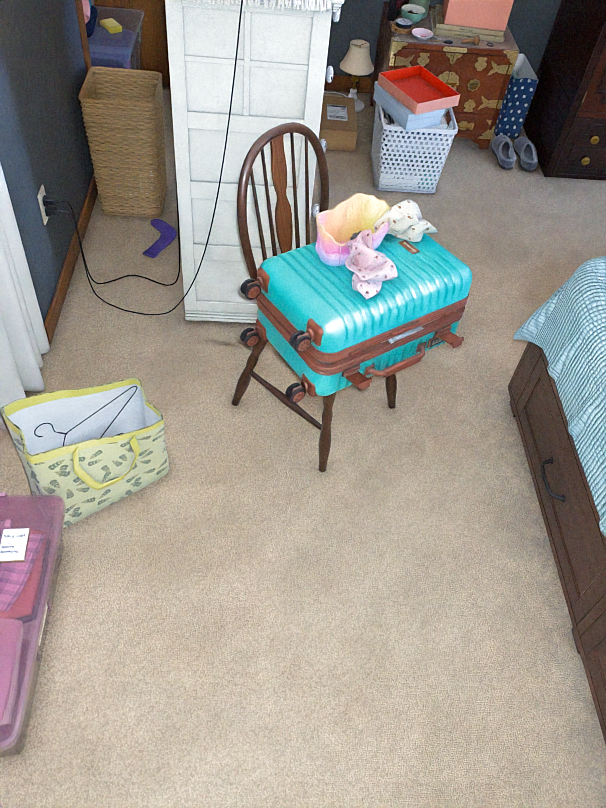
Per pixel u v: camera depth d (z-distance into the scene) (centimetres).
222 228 227.7
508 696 177.7
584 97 312.5
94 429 201.1
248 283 176.8
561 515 196.9
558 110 331.7
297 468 217.8
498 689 178.6
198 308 253.1
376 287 168.4
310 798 159.1
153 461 202.0
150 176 280.0
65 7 248.7
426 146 305.6
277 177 184.7
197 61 186.9
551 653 186.0
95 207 296.6
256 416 230.0
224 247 232.6
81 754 161.0
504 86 331.5
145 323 253.9
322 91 193.0
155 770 160.1
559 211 324.4
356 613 188.6
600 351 173.1
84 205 282.7
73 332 247.9
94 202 297.4
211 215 223.8
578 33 314.4
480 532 208.3
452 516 211.2
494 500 216.3
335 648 181.9
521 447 230.9
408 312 173.5
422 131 299.2
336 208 176.4
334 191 319.8
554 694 179.0
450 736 170.2
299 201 219.5
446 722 172.3
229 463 216.9
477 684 179.0
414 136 310.9
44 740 162.3
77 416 193.5
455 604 192.7
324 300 167.9
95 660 174.9
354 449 224.5
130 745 163.1
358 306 166.7
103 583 188.1
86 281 265.9
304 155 207.6
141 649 177.6
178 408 229.5
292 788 160.1
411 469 221.3
